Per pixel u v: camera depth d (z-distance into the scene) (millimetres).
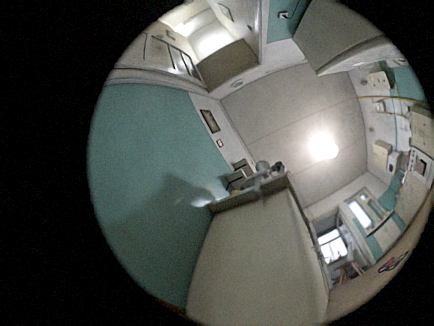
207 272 276
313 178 2790
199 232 505
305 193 2975
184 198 539
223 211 693
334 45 355
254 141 2417
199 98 1219
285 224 406
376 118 1579
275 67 1610
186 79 857
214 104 1692
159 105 520
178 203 480
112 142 137
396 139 1102
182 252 317
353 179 2861
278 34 610
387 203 1391
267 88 1991
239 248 379
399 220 740
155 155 435
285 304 103
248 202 666
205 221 602
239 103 2107
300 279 176
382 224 1140
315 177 2780
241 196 650
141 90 317
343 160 2600
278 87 1980
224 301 131
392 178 1470
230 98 2058
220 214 675
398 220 771
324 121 2231
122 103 169
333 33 253
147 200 296
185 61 867
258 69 1453
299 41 626
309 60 767
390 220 995
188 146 766
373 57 214
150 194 327
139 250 110
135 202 223
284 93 2028
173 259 243
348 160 2602
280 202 539
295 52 1142
